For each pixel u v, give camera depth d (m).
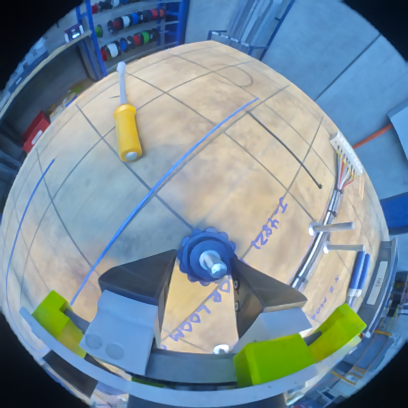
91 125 0.122
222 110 0.158
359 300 0.153
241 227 0.134
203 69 0.174
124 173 0.122
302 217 0.150
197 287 0.115
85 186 0.111
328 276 0.144
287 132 0.173
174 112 0.145
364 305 0.140
